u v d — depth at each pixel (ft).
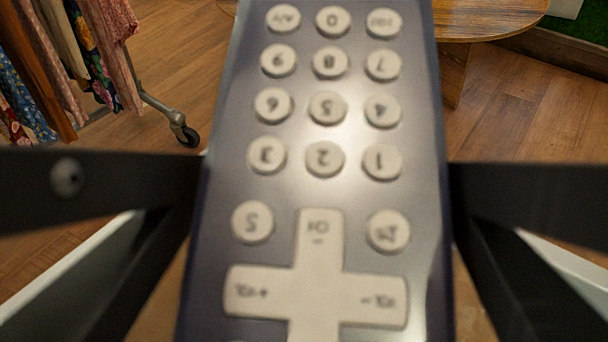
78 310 0.210
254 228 0.262
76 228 4.970
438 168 0.278
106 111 5.628
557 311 0.206
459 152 5.696
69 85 4.485
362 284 0.248
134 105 5.151
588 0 7.592
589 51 6.594
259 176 0.280
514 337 0.212
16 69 4.408
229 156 0.286
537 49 7.087
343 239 0.273
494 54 7.320
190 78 7.022
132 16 4.202
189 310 0.249
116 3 4.124
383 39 0.319
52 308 0.211
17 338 0.197
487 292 0.241
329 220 0.263
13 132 4.263
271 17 0.324
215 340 0.242
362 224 0.265
